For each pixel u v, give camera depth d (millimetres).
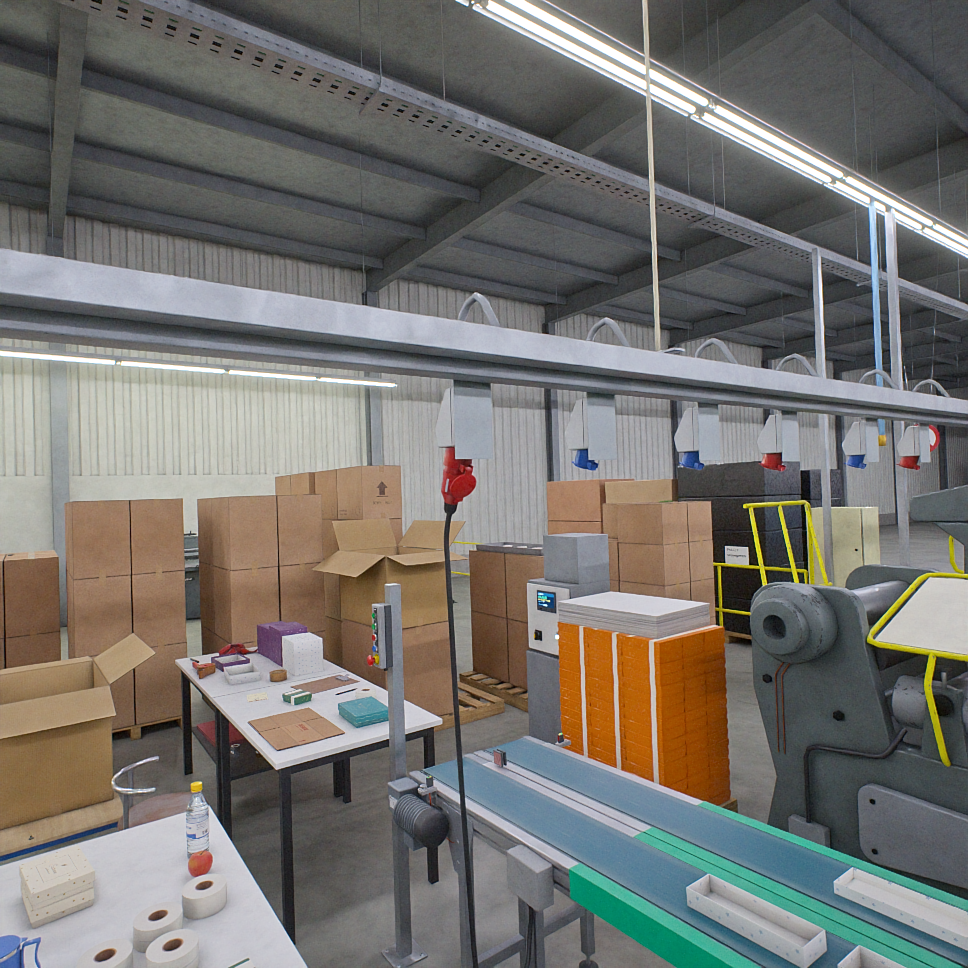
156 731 5252
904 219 5197
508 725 5119
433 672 5039
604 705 3498
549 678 4106
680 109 3632
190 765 4401
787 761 2917
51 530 10215
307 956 2595
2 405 9928
